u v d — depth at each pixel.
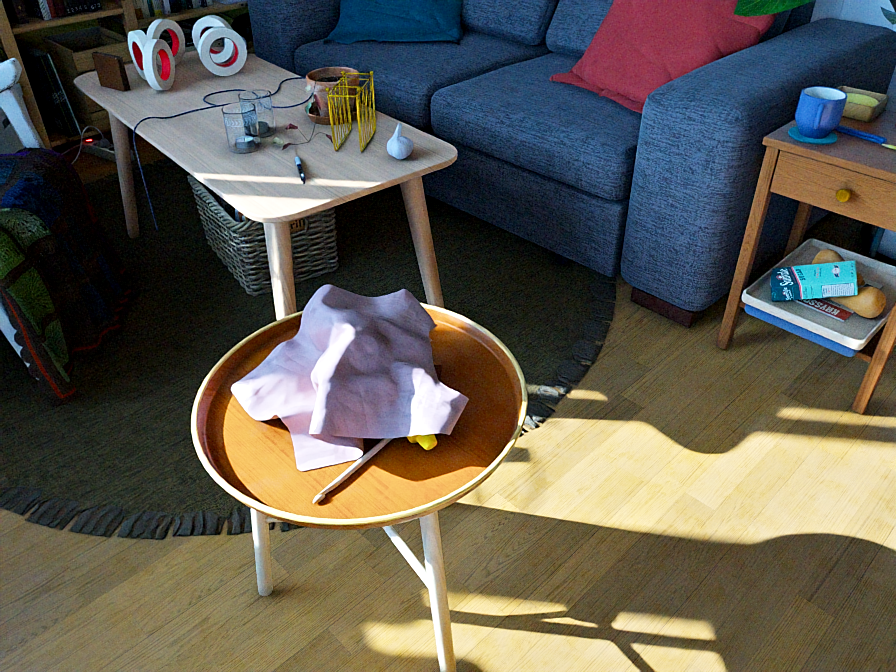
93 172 2.744
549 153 1.933
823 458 1.521
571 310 1.963
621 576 1.298
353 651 1.190
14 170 1.638
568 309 1.967
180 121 1.761
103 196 2.567
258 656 1.184
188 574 1.312
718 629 1.212
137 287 2.082
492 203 2.202
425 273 1.788
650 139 1.699
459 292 2.040
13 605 1.262
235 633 1.217
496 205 2.193
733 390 1.698
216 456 0.946
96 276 1.816
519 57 2.462
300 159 1.565
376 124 1.726
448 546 1.355
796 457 1.524
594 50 2.109
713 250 1.729
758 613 1.235
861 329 1.574
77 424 1.626
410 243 2.267
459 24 2.601
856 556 1.324
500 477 1.491
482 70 2.356
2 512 1.430
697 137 1.611
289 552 1.348
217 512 1.421
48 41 2.801
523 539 1.366
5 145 2.463
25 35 2.832
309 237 2.029
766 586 1.277
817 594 1.262
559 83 2.179
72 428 1.616
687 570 1.306
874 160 1.404
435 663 1.171
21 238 1.552
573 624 1.224
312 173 1.505
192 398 1.693
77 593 1.281
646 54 1.990
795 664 1.160
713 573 1.300
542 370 1.760
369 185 1.455
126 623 1.234
